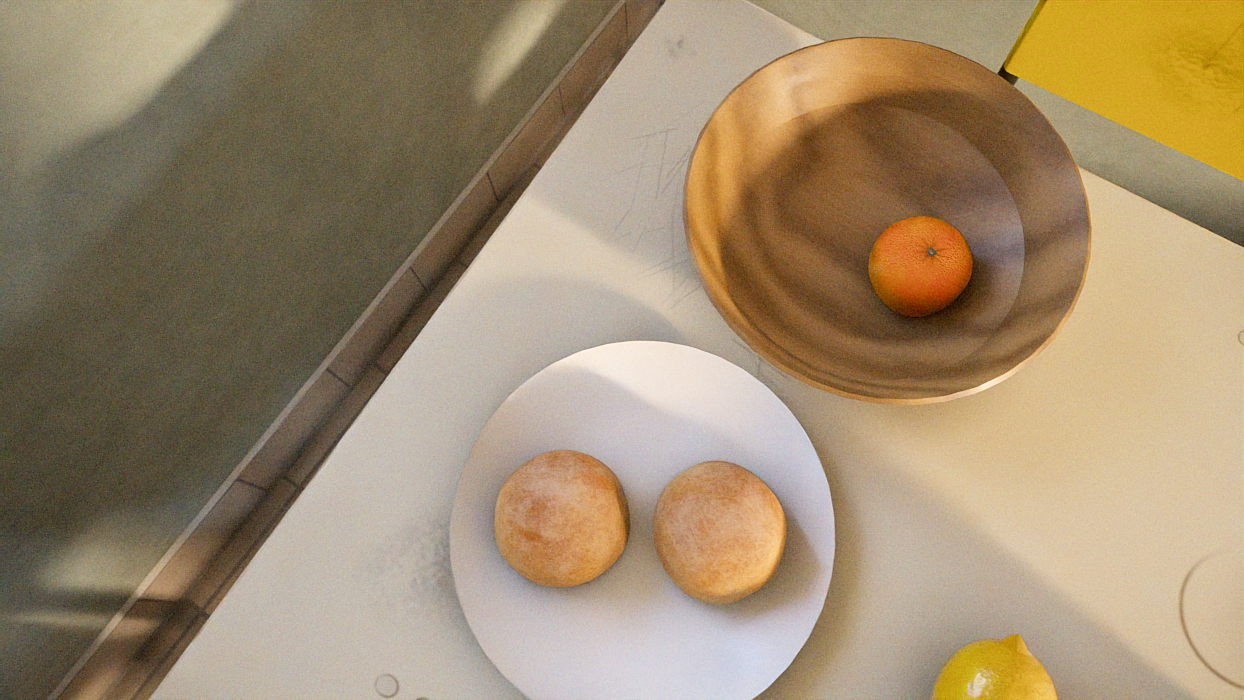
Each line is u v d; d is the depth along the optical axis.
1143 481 0.548
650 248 0.604
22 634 0.992
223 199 0.894
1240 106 0.702
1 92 0.637
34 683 1.063
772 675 0.497
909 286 0.541
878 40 0.567
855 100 0.595
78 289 0.795
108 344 0.865
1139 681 0.511
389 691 0.514
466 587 0.516
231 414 1.117
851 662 0.516
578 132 0.635
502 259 0.603
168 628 1.232
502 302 0.593
